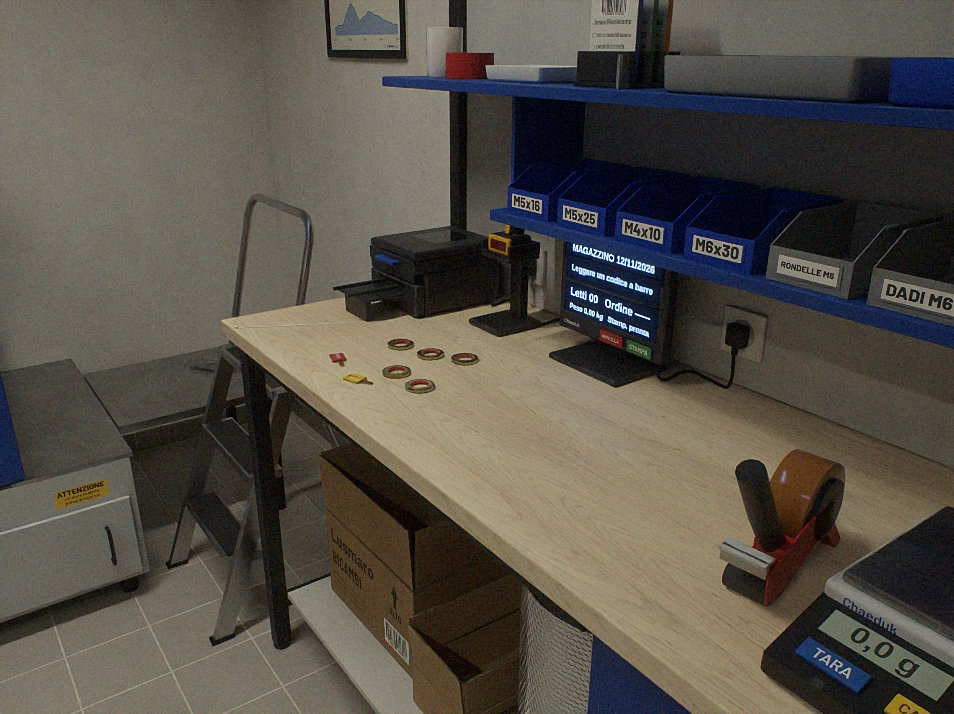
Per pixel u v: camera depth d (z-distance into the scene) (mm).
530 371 1463
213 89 2817
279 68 2780
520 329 1661
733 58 1028
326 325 1700
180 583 2300
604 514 1014
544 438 1211
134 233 2807
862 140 1131
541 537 966
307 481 2843
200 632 2108
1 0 2383
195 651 2041
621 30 1246
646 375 1435
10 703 1878
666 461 1145
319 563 2392
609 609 842
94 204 2703
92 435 2194
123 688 1923
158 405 2380
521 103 1469
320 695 1904
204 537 2516
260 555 2090
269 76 2865
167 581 2308
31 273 2653
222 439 2194
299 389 1427
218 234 2985
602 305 1463
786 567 843
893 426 1184
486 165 1865
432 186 2139
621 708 919
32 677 1955
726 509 1026
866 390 1207
